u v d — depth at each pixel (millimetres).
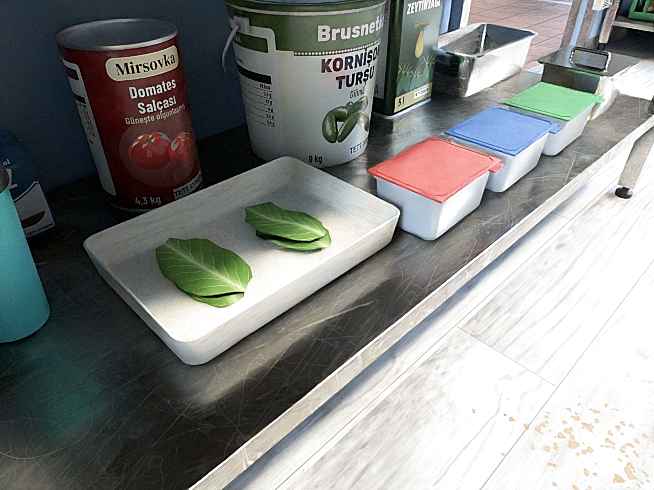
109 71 610
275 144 832
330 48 720
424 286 601
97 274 617
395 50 951
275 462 668
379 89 1011
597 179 1317
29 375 490
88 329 541
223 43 929
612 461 671
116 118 647
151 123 664
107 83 619
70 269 625
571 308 914
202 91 941
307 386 480
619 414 731
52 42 727
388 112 1026
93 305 572
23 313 513
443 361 811
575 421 721
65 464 415
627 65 1000
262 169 754
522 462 669
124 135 661
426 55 1032
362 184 805
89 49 595
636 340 850
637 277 987
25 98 733
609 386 771
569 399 752
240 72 806
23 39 700
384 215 674
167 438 435
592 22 2192
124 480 404
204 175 829
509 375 788
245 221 691
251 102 815
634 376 787
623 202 1221
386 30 938
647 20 2178
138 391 475
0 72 697
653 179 1318
